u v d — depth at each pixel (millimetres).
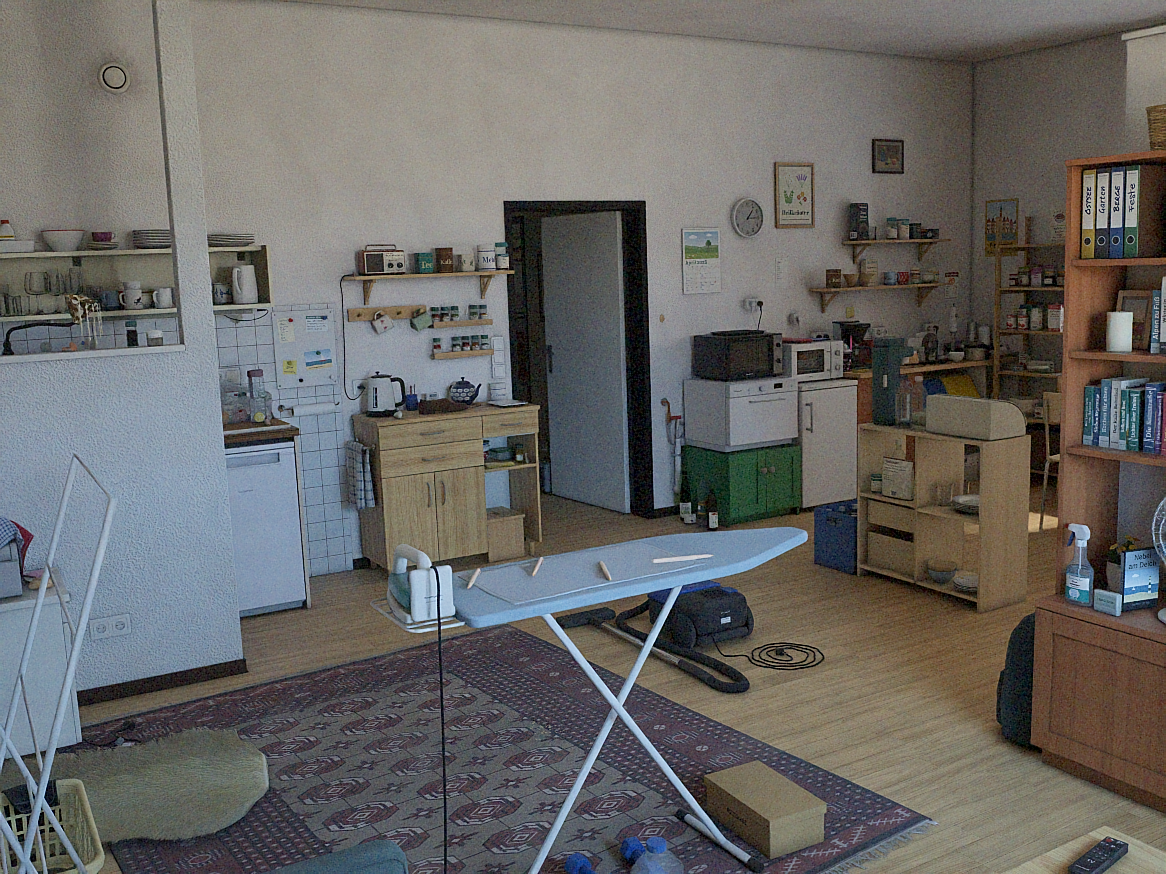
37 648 3847
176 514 4479
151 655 4491
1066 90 7647
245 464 5339
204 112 5592
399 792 3541
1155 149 3131
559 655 4752
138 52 5402
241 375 5830
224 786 3540
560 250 7683
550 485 8179
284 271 5890
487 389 6572
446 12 6125
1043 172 7884
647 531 6927
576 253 7531
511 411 6196
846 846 3113
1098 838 2256
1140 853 2191
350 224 6041
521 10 6147
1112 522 3621
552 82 6557
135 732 4076
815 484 7258
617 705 2875
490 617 2489
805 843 3111
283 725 4103
